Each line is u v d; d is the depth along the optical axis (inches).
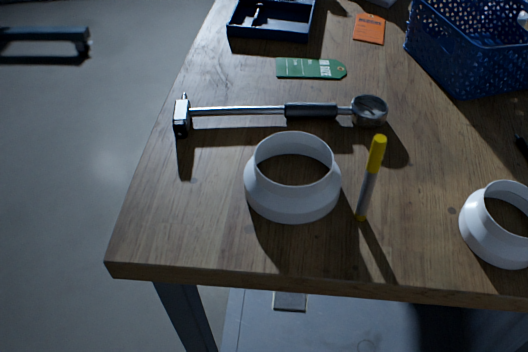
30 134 61.80
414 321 52.38
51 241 54.63
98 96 68.40
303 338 48.47
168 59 76.09
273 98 25.41
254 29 27.37
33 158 59.88
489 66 27.04
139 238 19.38
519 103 30.76
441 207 24.09
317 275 20.54
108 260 18.54
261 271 20.00
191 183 21.36
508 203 25.44
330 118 25.17
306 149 23.32
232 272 19.74
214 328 54.81
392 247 22.15
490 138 27.91
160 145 22.07
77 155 61.89
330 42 29.42
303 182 22.85
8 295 49.82
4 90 64.99
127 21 79.95
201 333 28.21
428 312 53.33
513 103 30.56
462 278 22.23
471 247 23.09
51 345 48.69
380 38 30.83
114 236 19.13
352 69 28.32
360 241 21.90
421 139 26.34
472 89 28.60
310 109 24.31
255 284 20.72
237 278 20.19
